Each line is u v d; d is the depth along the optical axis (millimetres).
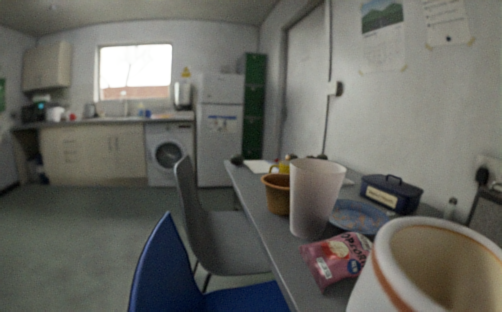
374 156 889
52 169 2083
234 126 2394
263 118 2631
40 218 1411
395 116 748
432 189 572
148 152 2352
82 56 2269
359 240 342
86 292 842
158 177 2459
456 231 157
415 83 621
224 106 2307
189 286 442
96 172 2240
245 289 557
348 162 1089
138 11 2069
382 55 768
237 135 2431
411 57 613
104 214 1710
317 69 1478
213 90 2233
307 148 1709
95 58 2331
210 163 2456
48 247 1091
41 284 761
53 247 1109
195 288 470
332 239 360
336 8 1031
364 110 942
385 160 820
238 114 2365
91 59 2319
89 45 2250
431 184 578
